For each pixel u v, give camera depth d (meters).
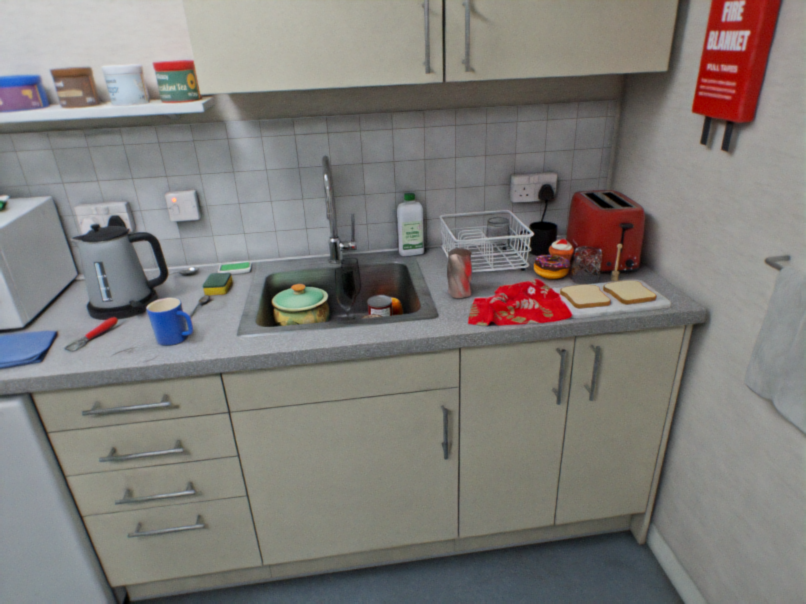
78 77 1.425
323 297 1.676
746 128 1.248
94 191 1.664
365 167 1.743
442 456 1.559
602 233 1.571
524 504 1.689
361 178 1.756
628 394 1.552
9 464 1.330
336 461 1.515
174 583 1.723
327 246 1.840
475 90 1.696
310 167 1.720
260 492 1.526
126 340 1.375
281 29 1.287
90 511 1.475
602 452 1.637
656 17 1.388
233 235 1.780
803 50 1.080
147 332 1.409
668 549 1.722
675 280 1.571
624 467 1.677
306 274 1.753
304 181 1.736
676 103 1.491
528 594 1.700
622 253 1.595
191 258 1.795
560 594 1.696
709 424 1.478
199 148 1.651
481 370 1.448
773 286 1.211
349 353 1.324
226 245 1.792
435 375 1.435
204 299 1.567
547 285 1.516
